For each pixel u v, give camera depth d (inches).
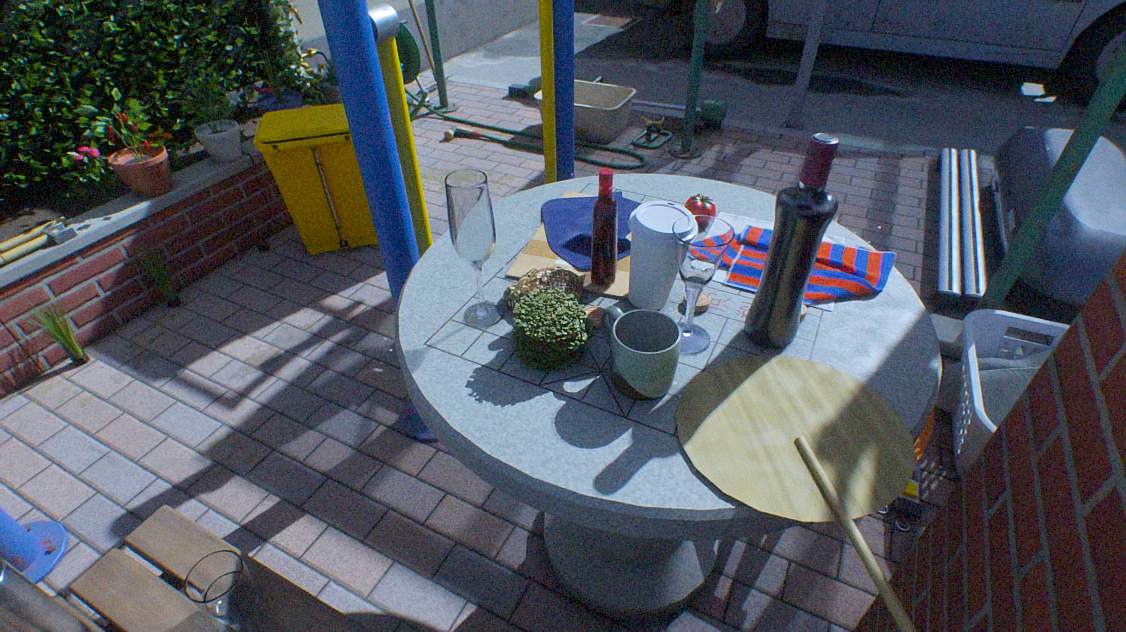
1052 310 72.13
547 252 38.15
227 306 80.89
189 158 95.72
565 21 63.66
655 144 121.39
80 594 32.76
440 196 104.99
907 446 25.67
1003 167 93.19
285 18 108.98
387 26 41.29
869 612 45.33
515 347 31.10
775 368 29.61
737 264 36.29
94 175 79.50
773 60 165.87
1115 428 21.08
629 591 46.75
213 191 84.03
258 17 103.75
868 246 38.52
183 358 72.80
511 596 49.31
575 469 25.24
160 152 78.08
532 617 47.95
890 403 27.88
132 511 56.06
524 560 51.77
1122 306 23.14
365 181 45.82
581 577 47.94
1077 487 22.32
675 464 25.36
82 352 71.87
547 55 63.79
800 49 174.15
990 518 29.15
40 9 75.49
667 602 46.71
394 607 48.72
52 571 51.44
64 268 69.84
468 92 148.19
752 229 39.71
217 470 59.65
